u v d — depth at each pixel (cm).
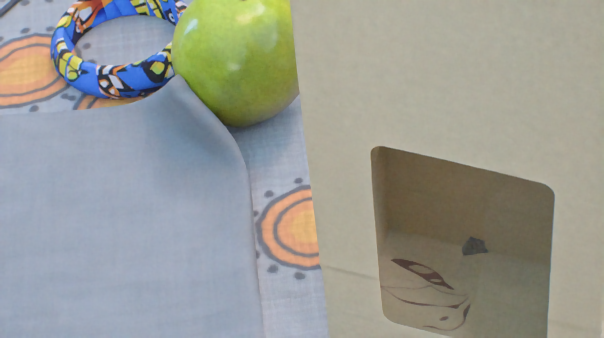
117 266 69.6
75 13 80.9
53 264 70.1
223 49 71.0
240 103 72.2
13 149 75.9
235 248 68.9
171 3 80.7
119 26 82.6
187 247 70.0
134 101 78.2
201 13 72.0
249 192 71.4
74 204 72.7
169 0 80.7
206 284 68.2
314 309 67.2
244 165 72.3
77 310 67.9
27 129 76.7
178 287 68.3
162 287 68.4
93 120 76.7
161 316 67.2
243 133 75.7
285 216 71.4
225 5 71.8
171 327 66.7
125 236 70.9
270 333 66.5
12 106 78.8
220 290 67.7
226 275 68.1
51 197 73.2
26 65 81.1
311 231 70.5
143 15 83.1
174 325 66.8
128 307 67.8
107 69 76.9
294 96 73.9
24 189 73.8
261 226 71.1
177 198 72.3
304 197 72.1
